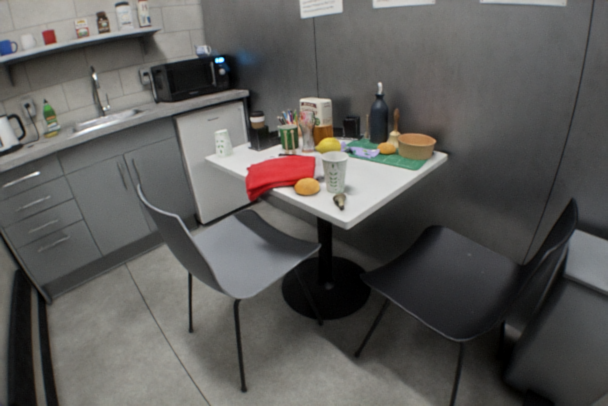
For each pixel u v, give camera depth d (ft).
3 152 3.978
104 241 5.280
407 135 3.742
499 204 3.400
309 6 4.250
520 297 1.747
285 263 3.352
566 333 2.252
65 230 4.654
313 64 4.769
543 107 2.567
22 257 4.168
